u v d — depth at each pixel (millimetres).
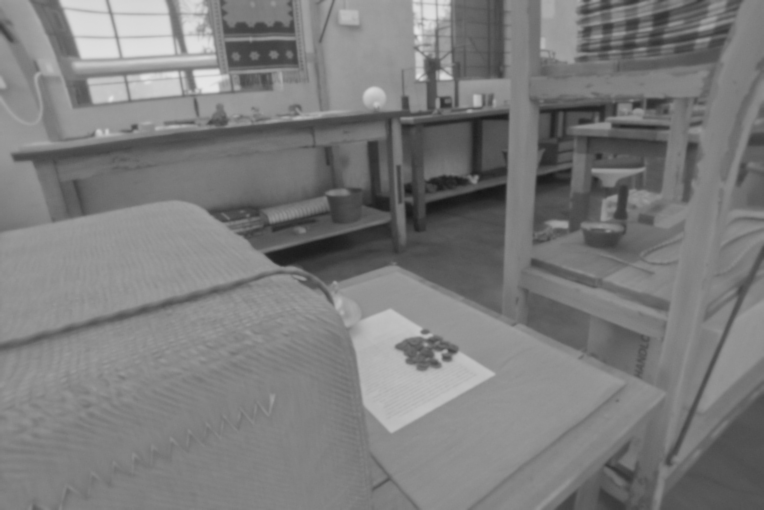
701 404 917
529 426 573
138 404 245
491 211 3193
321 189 3019
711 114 532
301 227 2379
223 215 2251
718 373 911
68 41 3666
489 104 3543
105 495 244
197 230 538
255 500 307
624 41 695
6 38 1886
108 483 243
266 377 289
